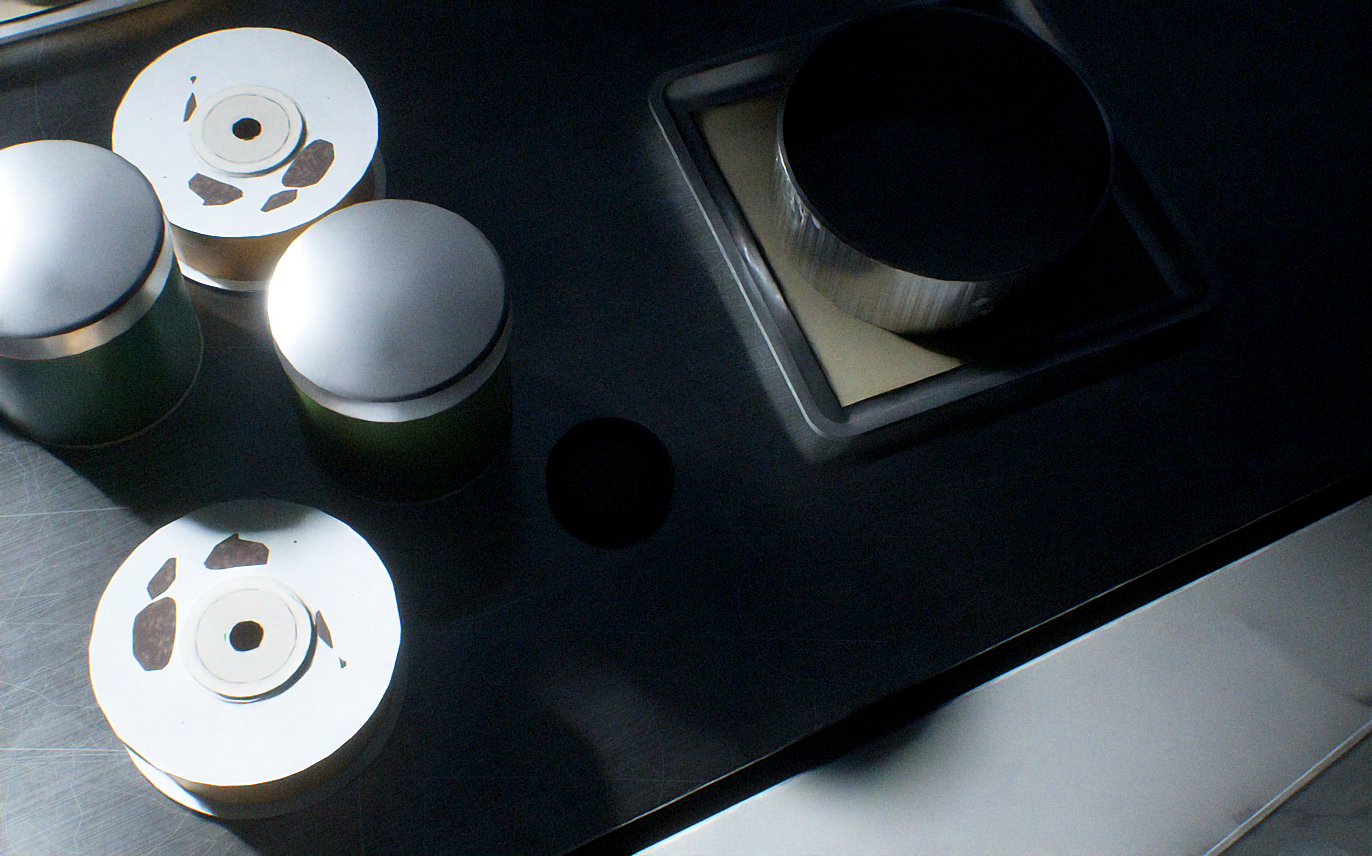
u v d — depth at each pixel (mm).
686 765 688
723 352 780
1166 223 819
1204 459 772
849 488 752
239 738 636
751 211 813
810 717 701
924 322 776
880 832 681
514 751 685
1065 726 708
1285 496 767
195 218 741
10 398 706
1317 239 835
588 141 830
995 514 751
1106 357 794
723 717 699
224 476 732
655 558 729
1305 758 709
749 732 696
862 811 685
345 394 655
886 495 752
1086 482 762
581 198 814
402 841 665
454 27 856
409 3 861
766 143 832
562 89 843
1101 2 897
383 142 820
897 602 728
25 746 671
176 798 664
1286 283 821
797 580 729
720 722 697
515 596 716
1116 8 896
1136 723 711
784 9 878
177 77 776
